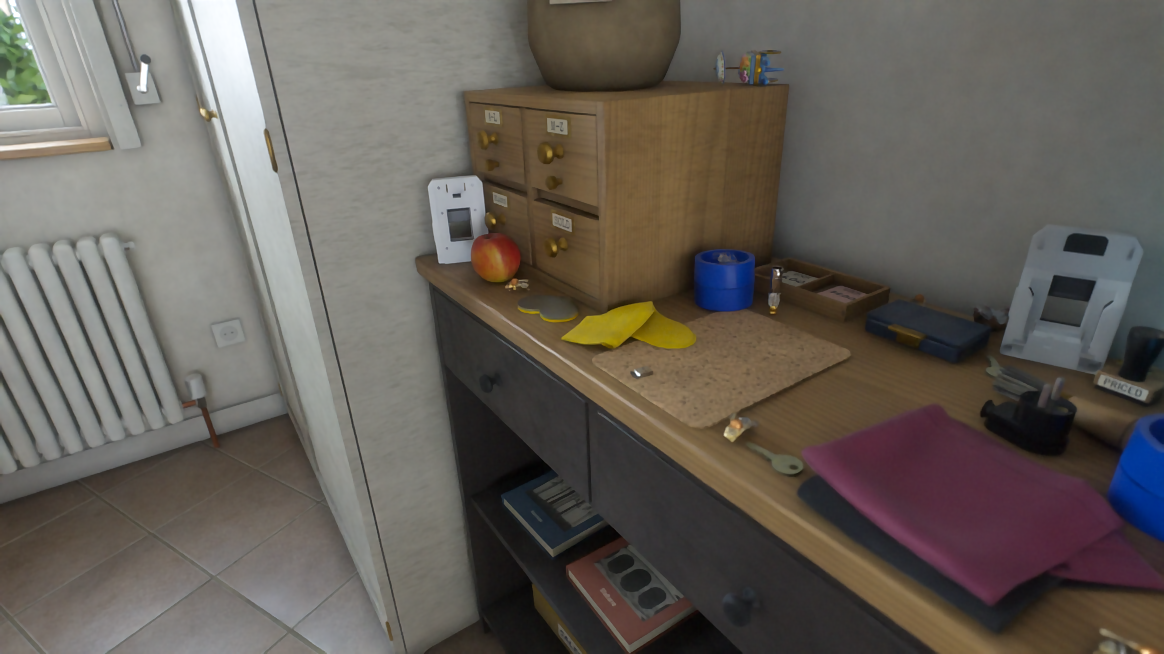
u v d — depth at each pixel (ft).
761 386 1.826
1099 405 1.539
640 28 2.390
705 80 3.107
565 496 3.606
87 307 5.317
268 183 3.223
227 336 6.398
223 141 4.516
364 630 4.334
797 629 1.482
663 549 1.912
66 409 5.501
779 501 1.379
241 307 6.411
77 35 5.005
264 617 4.465
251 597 4.636
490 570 4.089
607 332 2.153
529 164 2.570
